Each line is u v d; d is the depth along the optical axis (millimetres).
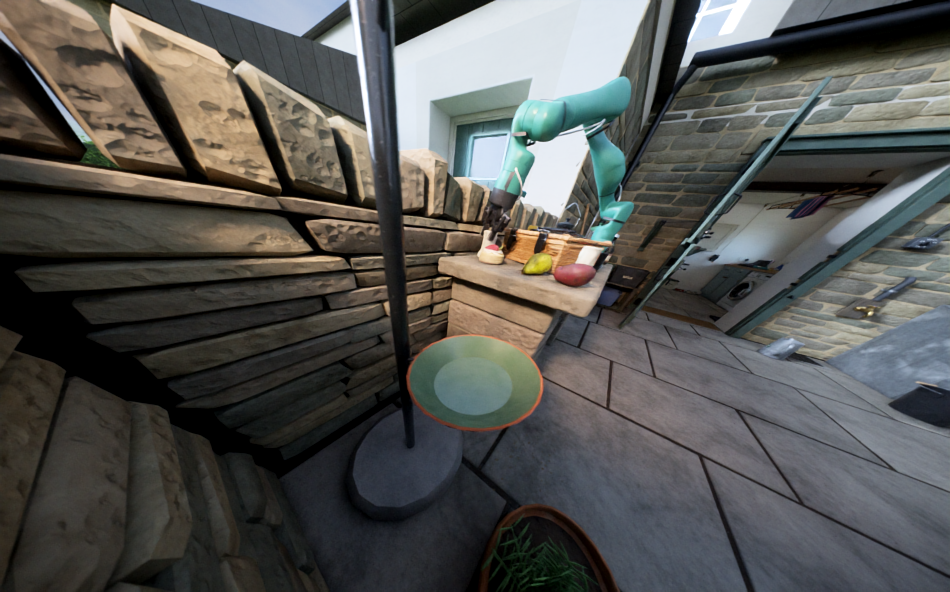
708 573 475
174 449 243
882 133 1239
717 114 1584
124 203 208
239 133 236
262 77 231
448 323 783
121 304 232
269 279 331
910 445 967
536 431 754
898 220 1336
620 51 914
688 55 1625
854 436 976
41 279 192
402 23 1367
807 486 706
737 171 1647
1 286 190
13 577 109
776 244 3438
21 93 161
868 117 1282
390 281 226
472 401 280
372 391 697
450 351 358
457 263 533
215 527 232
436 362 330
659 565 476
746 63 1431
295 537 374
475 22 1157
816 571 505
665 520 558
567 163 1197
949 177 1203
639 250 2192
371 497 466
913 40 1131
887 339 1518
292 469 549
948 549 589
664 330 1947
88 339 239
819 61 1293
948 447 991
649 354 1458
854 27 1135
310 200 315
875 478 773
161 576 171
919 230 1346
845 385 1435
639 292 2367
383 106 139
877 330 1598
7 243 177
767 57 1381
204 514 230
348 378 590
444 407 259
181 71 196
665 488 634
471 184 566
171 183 215
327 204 331
